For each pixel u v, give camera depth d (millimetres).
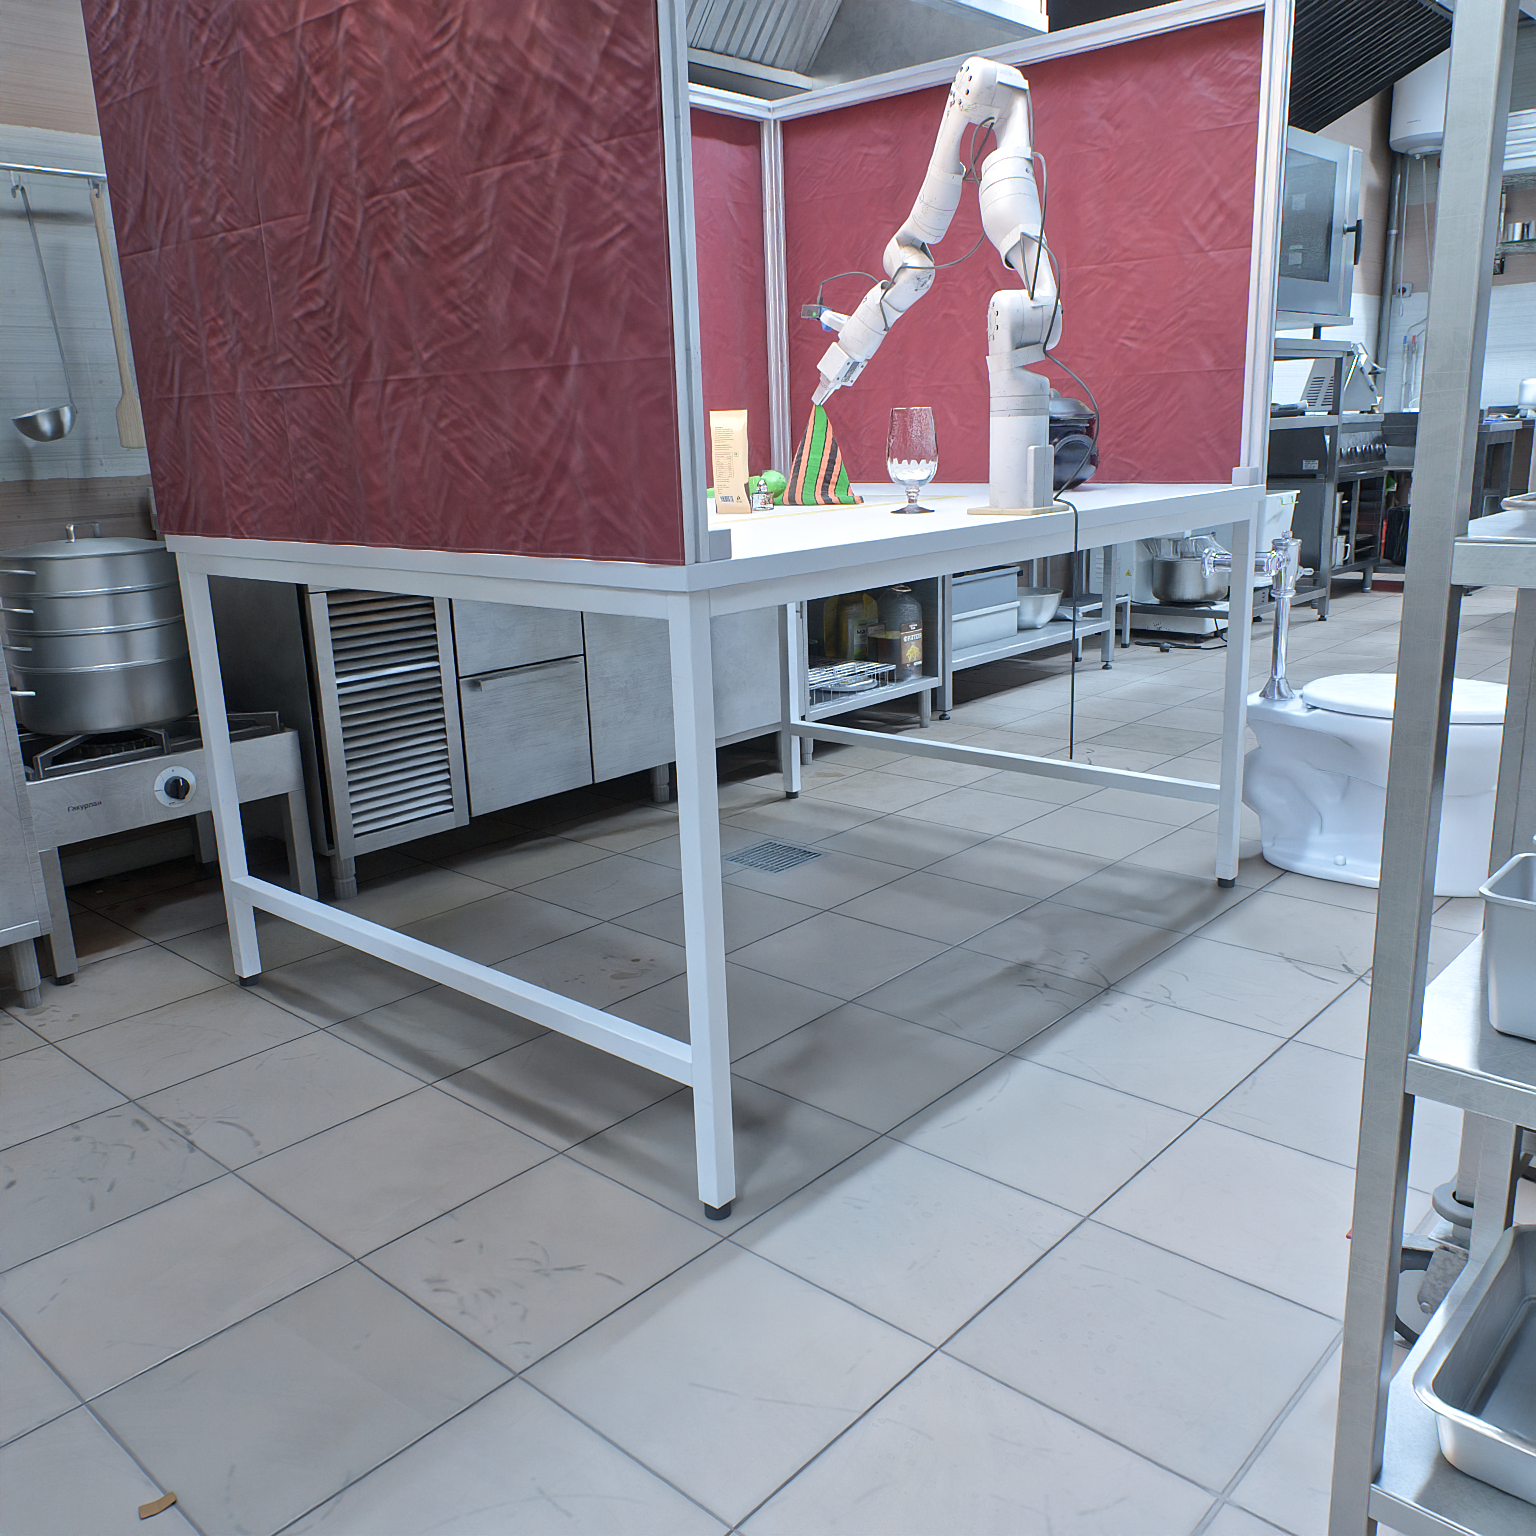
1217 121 2646
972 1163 1872
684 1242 1714
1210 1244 1674
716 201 3254
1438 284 858
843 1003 2400
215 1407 1453
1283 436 6751
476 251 1650
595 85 1463
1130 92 2745
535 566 1708
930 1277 1628
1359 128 8216
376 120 1725
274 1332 1571
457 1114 2057
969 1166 1865
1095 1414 1397
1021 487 2117
